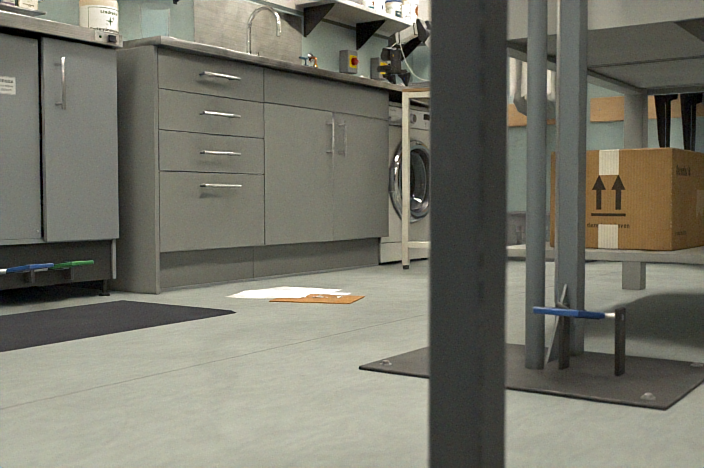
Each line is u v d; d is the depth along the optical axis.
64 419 1.330
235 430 1.265
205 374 1.671
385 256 4.437
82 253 2.944
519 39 2.086
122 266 3.177
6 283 2.708
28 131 2.748
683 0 1.855
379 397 1.475
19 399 1.464
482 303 0.817
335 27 4.956
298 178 3.741
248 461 1.115
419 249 4.723
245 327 2.286
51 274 2.844
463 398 0.829
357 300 2.889
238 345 2.003
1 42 2.662
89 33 2.886
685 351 1.916
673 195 1.979
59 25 2.788
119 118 3.156
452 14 0.820
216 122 3.312
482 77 0.807
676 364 1.724
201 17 4.064
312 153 3.819
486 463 0.831
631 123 3.200
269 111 3.570
